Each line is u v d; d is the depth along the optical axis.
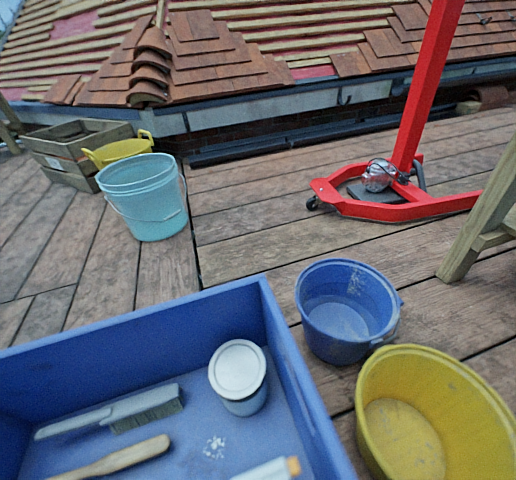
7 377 0.423
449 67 1.872
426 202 0.956
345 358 0.553
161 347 0.506
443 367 0.430
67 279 0.918
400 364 0.465
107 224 1.190
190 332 0.505
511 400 0.517
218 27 1.589
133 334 0.455
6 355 0.393
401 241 0.922
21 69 2.466
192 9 1.627
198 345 0.543
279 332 0.390
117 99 1.531
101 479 0.462
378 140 1.733
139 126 1.588
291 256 0.911
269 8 1.695
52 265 0.989
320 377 0.586
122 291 0.849
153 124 1.514
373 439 0.484
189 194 1.352
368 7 1.862
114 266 0.952
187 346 0.533
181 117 1.538
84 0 2.084
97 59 1.842
